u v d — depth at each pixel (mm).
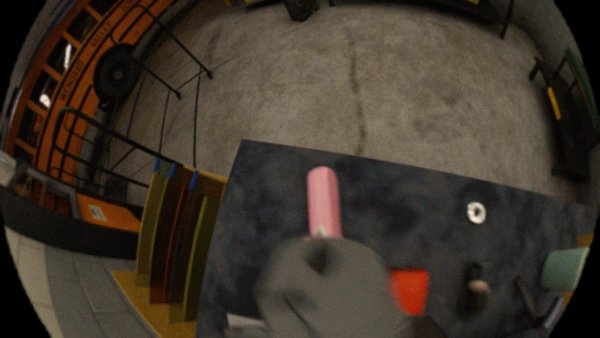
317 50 1584
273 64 1684
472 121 1006
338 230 279
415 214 268
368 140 1214
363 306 66
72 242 440
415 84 1219
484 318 151
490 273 183
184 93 2041
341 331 53
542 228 145
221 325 296
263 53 1789
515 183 768
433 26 1318
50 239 289
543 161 656
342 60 1468
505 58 968
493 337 116
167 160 1059
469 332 154
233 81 1782
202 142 1655
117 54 2365
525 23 716
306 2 1648
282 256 114
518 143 812
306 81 1502
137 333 334
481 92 1020
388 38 1413
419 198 273
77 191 855
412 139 1125
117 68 2653
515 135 835
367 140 1216
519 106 849
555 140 590
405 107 1197
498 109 936
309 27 1734
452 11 1305
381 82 1306
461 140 1008
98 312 272
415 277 198
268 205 346
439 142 1059
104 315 286
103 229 663
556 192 515
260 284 306
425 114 1138
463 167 961
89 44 1591
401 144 1139
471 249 215
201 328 303
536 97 757
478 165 923
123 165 2176
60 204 657
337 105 1354
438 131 1079
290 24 1846
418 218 265
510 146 842
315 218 274
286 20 1900
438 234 246
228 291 317
